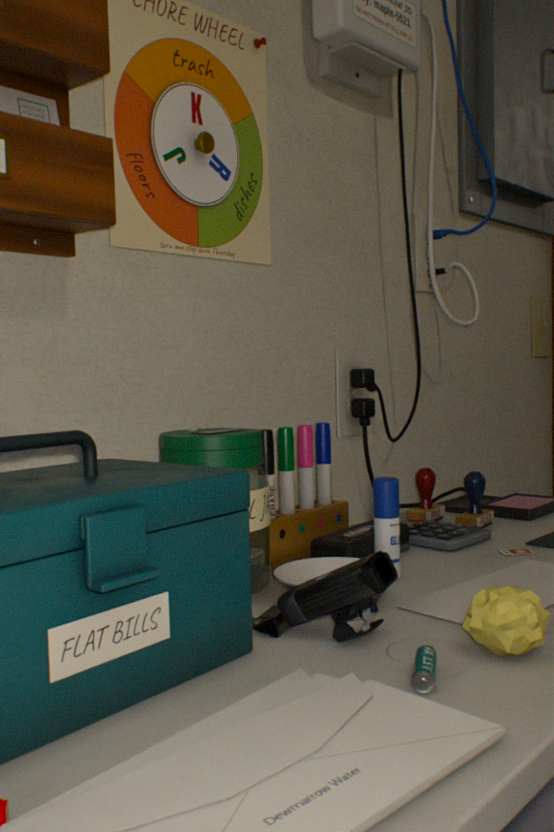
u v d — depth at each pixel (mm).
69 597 449
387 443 1120
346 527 903
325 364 1008
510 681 512
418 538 891
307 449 862
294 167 953
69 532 447
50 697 440
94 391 742
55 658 442
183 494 516
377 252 1091
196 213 832
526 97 1344
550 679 513
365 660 555
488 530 917
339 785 372
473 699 486
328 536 822
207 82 839
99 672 467
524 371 1461
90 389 739
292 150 950
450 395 1254
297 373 966
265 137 910
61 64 640
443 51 1213
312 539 853
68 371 720
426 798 377
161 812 349
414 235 1160
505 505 1060
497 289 1370
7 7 589
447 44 1222
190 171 819
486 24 1254
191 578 524
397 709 451
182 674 520
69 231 695
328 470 892
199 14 829
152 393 795
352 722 435
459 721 435
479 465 1334
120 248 761
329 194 1006
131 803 356
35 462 697
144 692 494
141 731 454
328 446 890
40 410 699
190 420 835
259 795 364
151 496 494
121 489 487
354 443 1060
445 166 1226
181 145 809
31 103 668
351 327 1049
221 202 859
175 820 345
